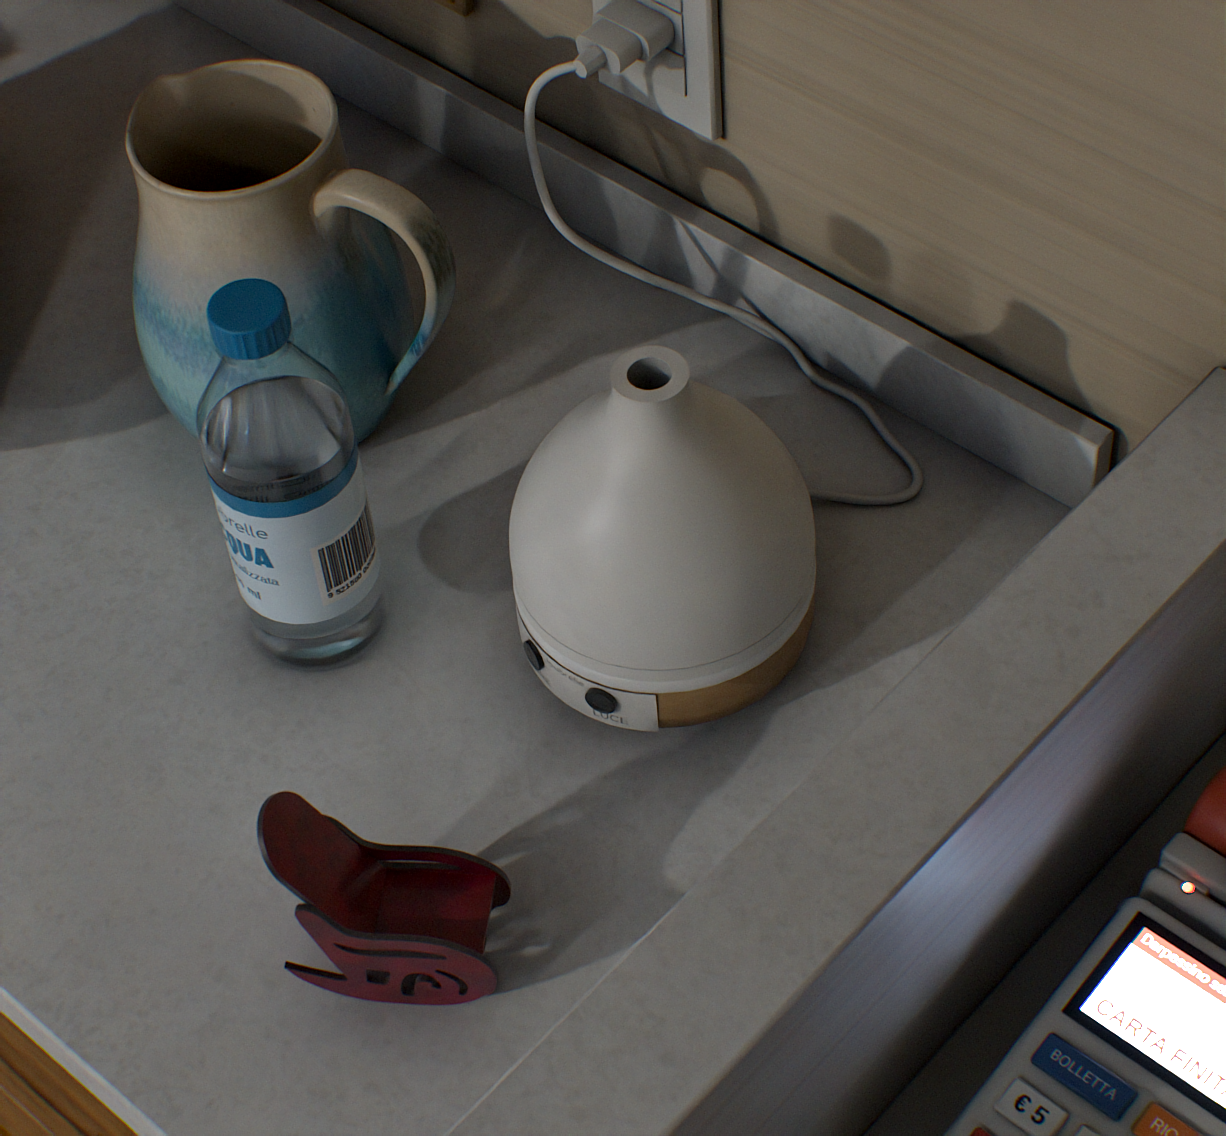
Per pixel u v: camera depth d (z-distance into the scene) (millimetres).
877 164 1174
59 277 1363
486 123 1353
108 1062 1047
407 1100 1025
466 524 1225
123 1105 1038
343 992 1053
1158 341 1113
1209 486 1047
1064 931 1099
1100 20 1019
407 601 1196
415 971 1033
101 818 1128
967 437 1224
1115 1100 993
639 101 1261
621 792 1116
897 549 1194
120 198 1402
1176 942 1023
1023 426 1188
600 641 1081
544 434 1260
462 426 1268
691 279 1307
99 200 1402
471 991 1040
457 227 1365
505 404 1276
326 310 1180
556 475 1076
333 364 1196
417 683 1164
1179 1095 992
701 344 1293
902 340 1214
